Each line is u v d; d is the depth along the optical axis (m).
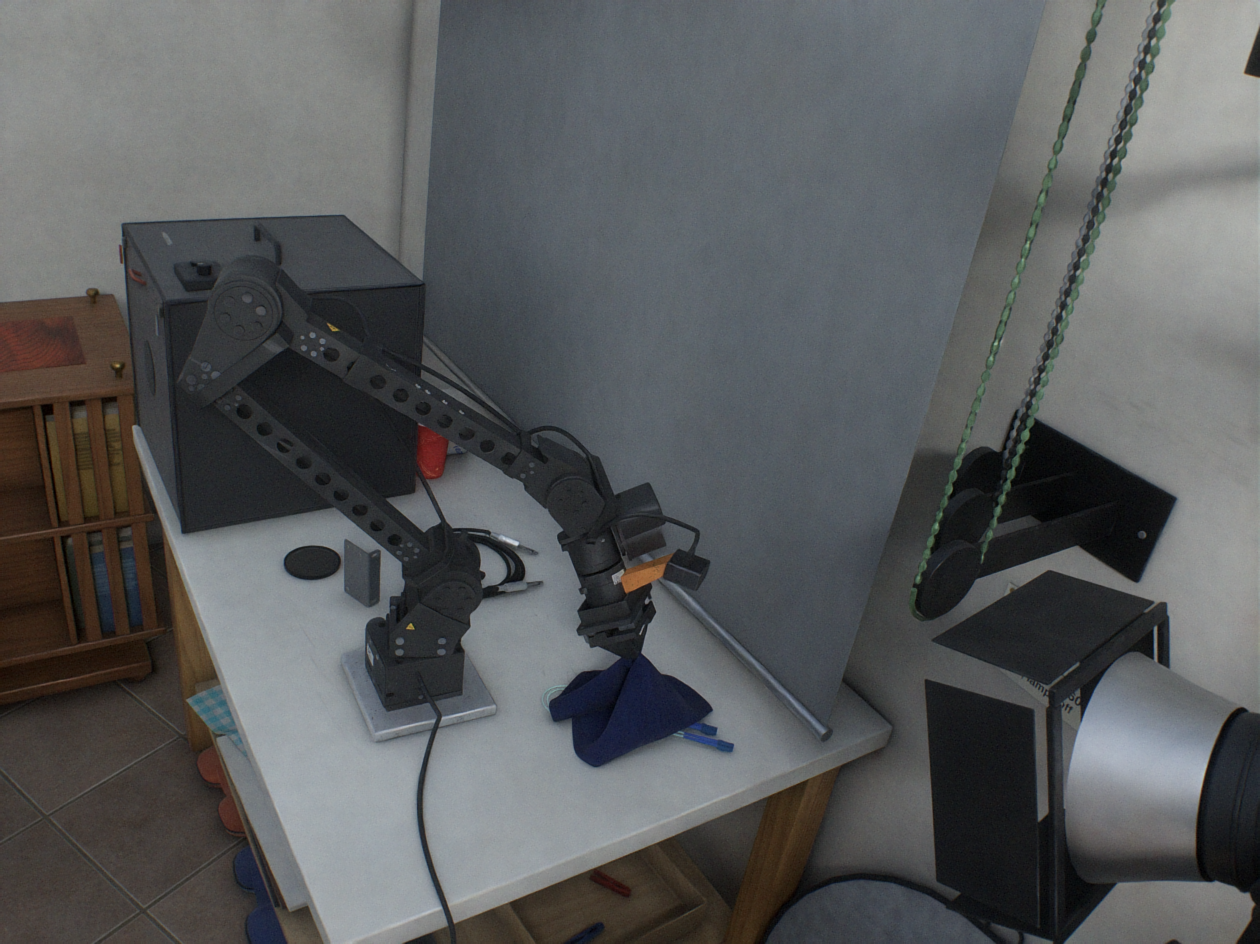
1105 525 0.977
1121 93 0.913
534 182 1.595
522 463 1.077
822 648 1.179
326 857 0.982
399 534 1.091
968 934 1.213
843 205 1.045
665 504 1.415
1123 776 0.601
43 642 1.912
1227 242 0.853
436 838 1.027
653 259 1.351
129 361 1.821
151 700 2.056
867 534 1.089
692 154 1.245
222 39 2.074
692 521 1.366
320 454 1.031
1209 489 0.902
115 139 2.051
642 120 1.323
